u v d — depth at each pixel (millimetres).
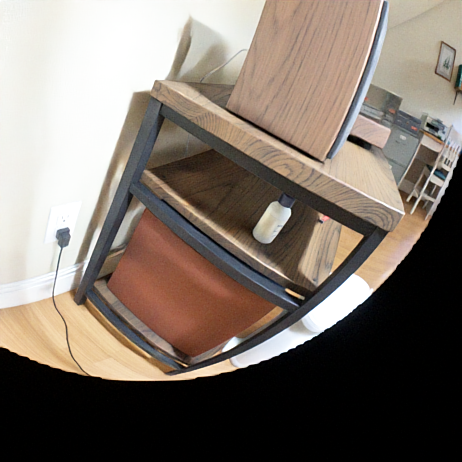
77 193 461
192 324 344
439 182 1097
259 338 211
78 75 377
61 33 336
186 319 356
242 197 451
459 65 1472
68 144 406
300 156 270
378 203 184
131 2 398
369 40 237
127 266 478
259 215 402
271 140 299
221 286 335
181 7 481
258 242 327
